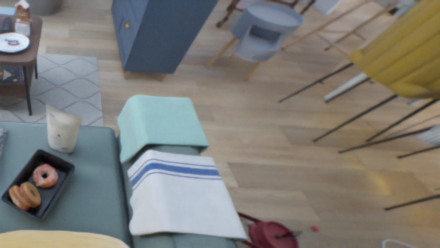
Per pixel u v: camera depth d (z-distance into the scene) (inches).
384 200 46.75
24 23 44.80
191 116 23.12
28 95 49.51
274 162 51.30
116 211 24.50
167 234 17.18
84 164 27.89
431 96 41.19
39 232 18.80
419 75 40.10
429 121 62.05
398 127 60.05
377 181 49.50
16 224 23.19
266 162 51.19
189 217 17.08
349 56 49.44
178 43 54.75
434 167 52.54
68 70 67.91
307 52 81.27
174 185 18.59
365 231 42.62
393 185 49.07
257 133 56.43
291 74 72.51
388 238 42.02
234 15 97.12
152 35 53.23
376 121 61.06
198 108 60.91
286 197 46.15
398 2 62.97
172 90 64.95
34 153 26.17
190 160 20.19
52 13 89.35
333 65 76.88
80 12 92.07
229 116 59.60
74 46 76.53
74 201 24.96
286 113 61.33
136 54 57.95
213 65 73.54
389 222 43.92
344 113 62.43
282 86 68.50
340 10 105.76
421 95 41.14
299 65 75.89
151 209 18.37
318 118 60.73
